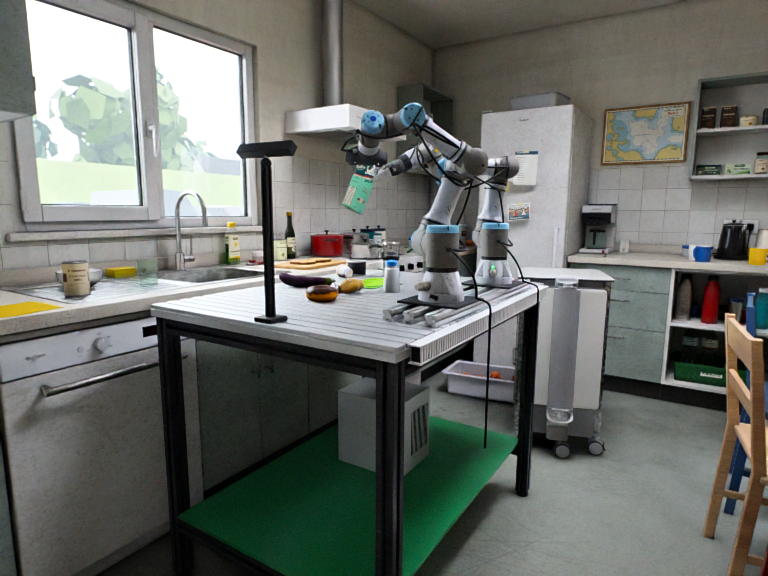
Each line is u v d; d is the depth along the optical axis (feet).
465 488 5.649
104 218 6.759
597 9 11.083
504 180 5.806
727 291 10.860
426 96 13.289
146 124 7.122
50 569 4.673
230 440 6.444
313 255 9.689
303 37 9.584
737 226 9.898
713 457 7.987
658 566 5.518
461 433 7.048
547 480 7.274
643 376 10.330
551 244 10.624
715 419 9.458
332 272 7.710
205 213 6.954
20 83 4.856
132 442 5.256
